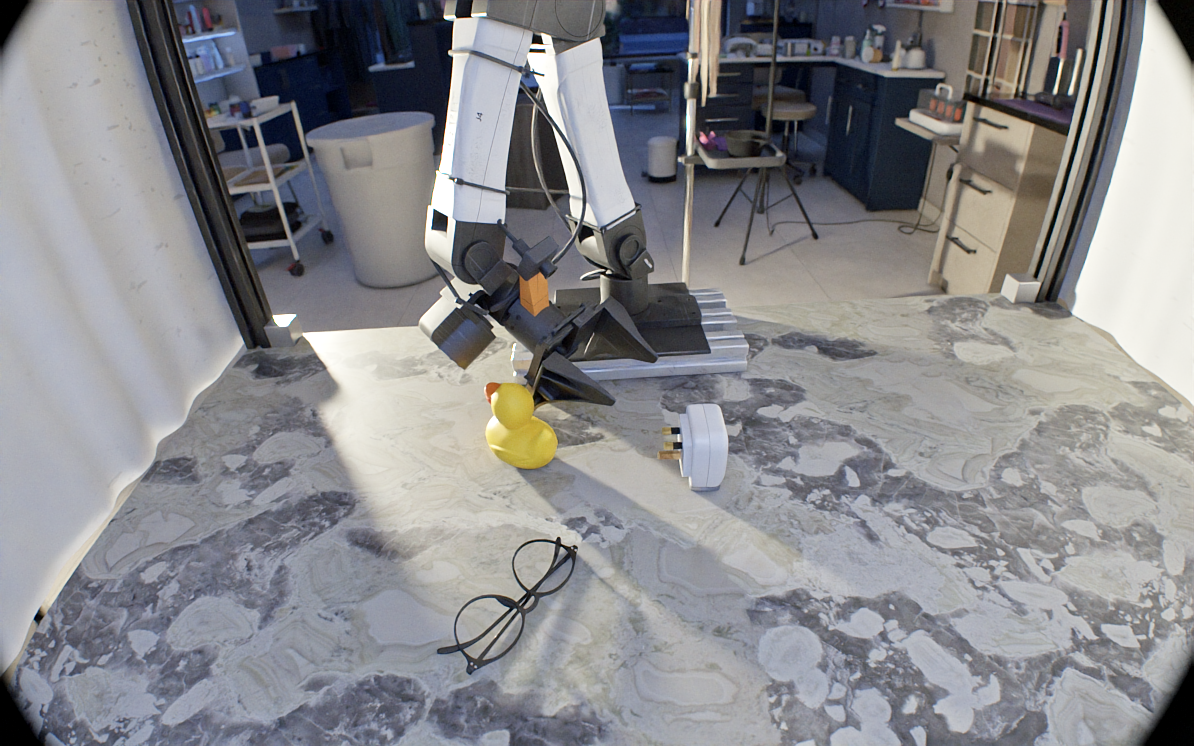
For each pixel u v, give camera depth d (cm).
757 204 340.5
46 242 51.3
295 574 50.8
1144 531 47.7
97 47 56.1
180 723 38.8
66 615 46.4
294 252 283.9
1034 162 175.1
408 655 43.9
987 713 36.7
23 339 48.8
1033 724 35.5
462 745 38.0
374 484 60.2
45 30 48.3
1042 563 46.6
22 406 47.7
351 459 63.7
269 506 58.1
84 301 56.8
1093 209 77.5
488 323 63.2
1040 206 183.3
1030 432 60.7
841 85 338.1
